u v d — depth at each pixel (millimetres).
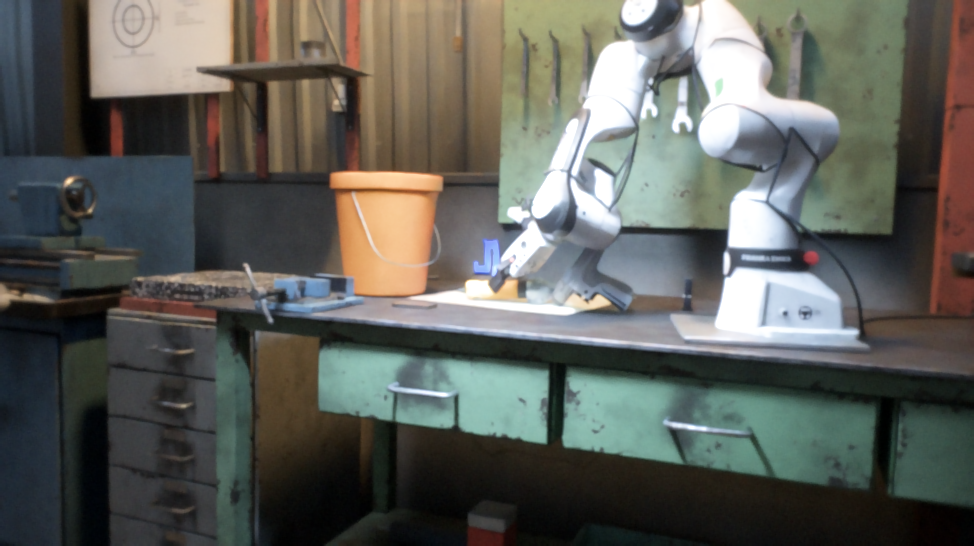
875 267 1788
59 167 2593
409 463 2315
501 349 1285
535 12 2025
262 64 2158
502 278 1595
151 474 1964
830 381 1090
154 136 2803
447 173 2198
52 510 2066
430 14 2294
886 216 1738
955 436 1035
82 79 2763
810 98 1782
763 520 1925
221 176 2512
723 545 1968
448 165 2360
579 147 1392
